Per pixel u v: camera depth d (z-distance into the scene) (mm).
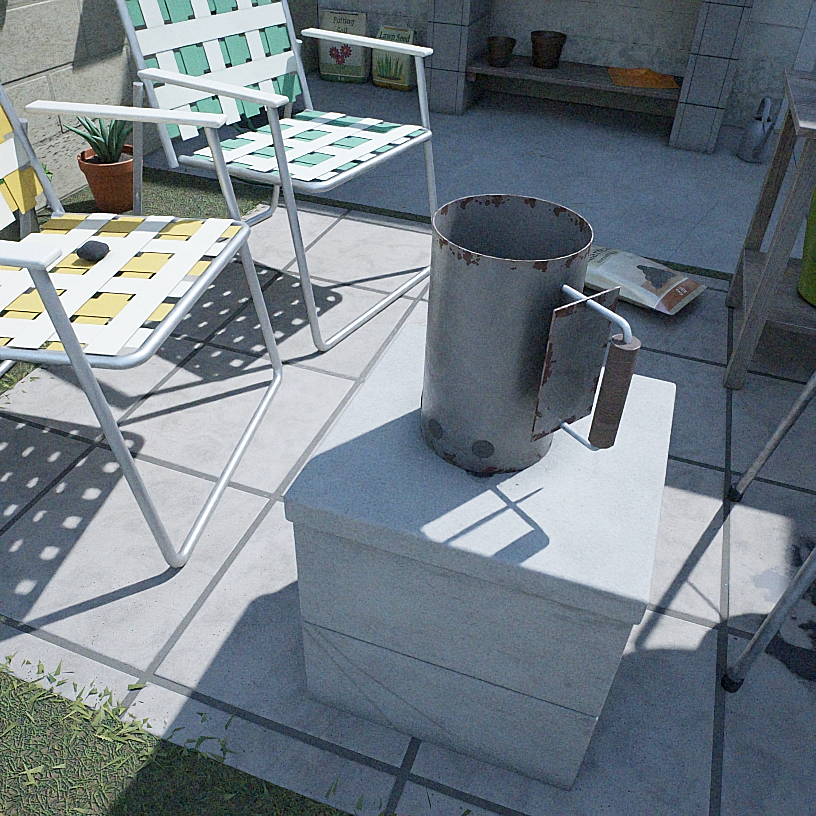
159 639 1152
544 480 854
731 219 2570
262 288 2049
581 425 937
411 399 965
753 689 1123
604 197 2675
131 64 2629
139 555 1284
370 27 3789
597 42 3477
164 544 1203
